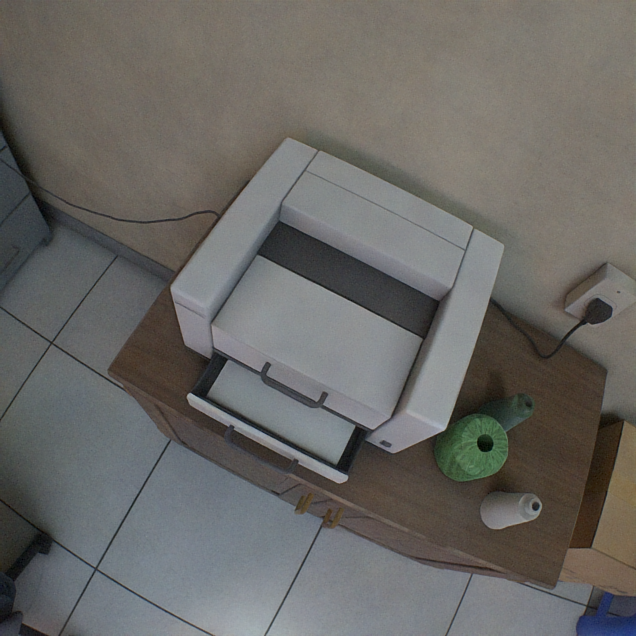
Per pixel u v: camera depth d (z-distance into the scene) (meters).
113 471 1.213
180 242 1.223
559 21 0.391
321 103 0.646
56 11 0.673
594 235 0.600
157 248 1.322
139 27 0.648
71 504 1.150
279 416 0.652
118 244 1.422
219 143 0.821
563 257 0.666
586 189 0.548
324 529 1.240
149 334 0.704
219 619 1.086
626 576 0.779
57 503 1.142
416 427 0.532
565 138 0.506
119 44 0.697
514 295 0.795
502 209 0.654
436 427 0.506
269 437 0.609
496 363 0.776
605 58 0.396
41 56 0.799
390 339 0.587
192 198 1.017
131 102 0.821
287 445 0.611
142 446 1.259
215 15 0.580
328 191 0.620
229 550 1.175
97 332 1.379
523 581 0.701
